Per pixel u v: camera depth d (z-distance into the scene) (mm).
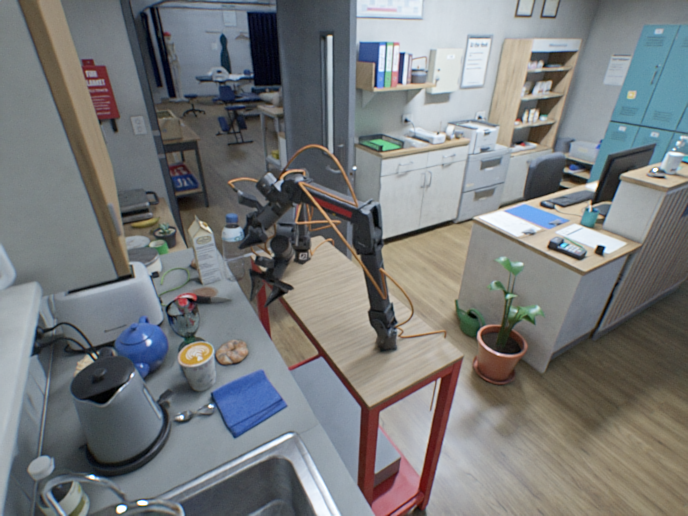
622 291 2271
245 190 4827
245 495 870
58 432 913
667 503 1614
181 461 853
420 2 3098
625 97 3785
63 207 495
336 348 1153
